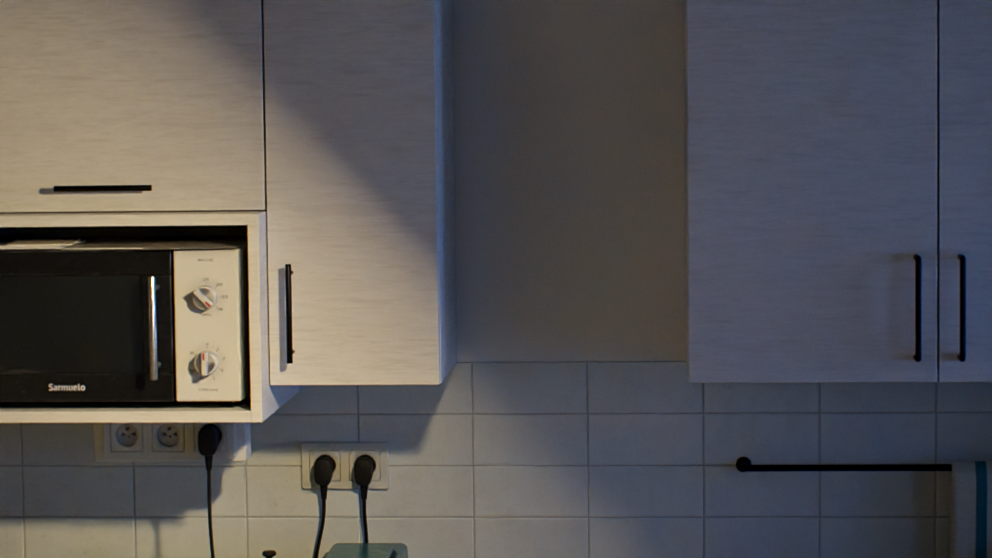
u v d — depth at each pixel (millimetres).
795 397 4152
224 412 3815
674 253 4153
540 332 4177
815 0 3781
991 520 4081
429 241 3846
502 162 4160
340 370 3870
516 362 4178
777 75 3793
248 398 3973
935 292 3803
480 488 4197
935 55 3776
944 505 4149
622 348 4171
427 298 3853
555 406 4178
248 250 3794
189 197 3865
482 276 4177
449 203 4056
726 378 3833
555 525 4193
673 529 4181
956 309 3802
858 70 3785
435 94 3829
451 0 4122
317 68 3837
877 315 3811
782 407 4154
